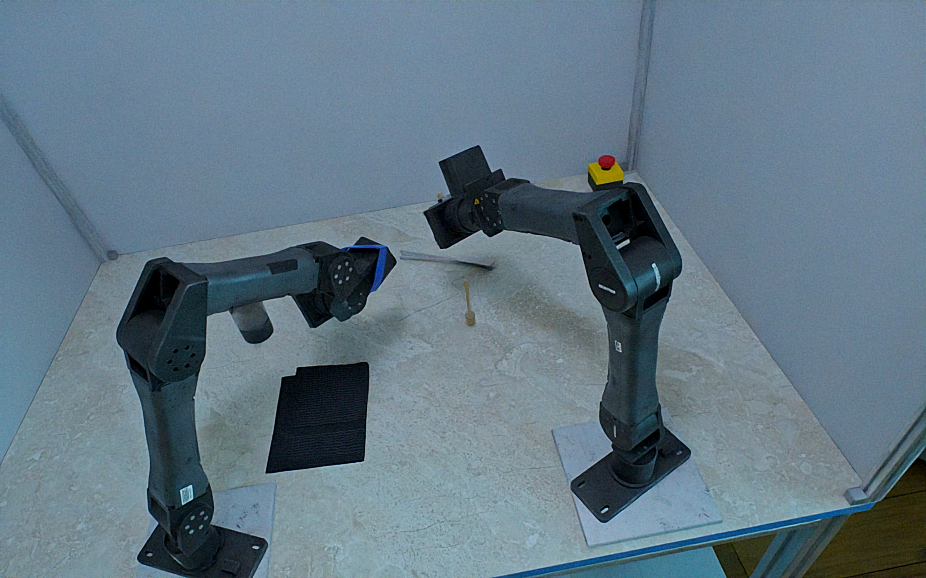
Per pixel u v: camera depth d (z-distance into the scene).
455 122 1.354
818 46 0.771
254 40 1.170
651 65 1.290
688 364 1.023
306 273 0.779
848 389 0.832
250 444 0.999
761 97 0.914
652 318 0.659
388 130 1.343
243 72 1.209
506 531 0.839
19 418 1.088
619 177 1.400
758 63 0.906
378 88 1.273
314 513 0.892
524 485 0.889
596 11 1.230
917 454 0.728
